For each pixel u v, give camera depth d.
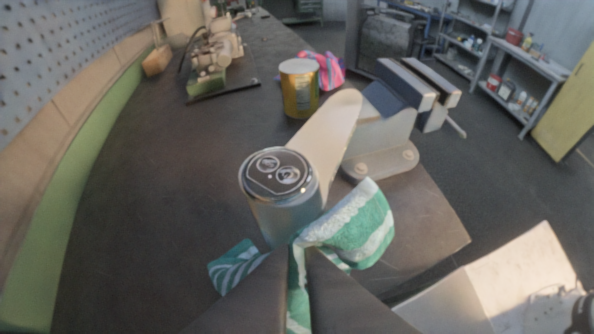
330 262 0.087
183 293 0.219
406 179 0.321
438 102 0.292
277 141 0.388
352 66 2.317
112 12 0.444
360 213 0.109
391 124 0.297
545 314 0.186
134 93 0.615
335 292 0.065
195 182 0.335
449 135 1.702
